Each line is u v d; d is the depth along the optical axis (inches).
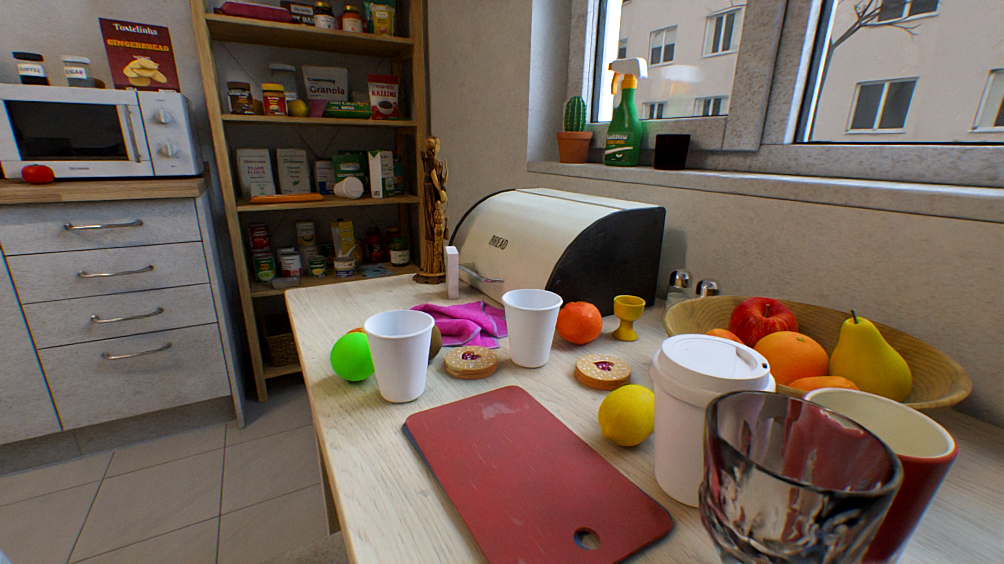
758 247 27.15
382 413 18.88
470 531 12.88
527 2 44.55
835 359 18.13
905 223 20.83
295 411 68.29
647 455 16.52
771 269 26.64
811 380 16.98
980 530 13.44
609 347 25.33
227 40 65.67
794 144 29.88
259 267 68.85
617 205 30.26
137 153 52.62
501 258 31.81
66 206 48.20
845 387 16.33
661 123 36.79
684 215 31.55
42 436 54.89
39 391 51.50
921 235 20.38
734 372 12.98
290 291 34.13
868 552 10.73
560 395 20.41
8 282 47.64
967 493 14.88
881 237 21.70
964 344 19.60
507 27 48.35
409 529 13.23
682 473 13.80
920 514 10.30
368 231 81.86
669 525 13.11
